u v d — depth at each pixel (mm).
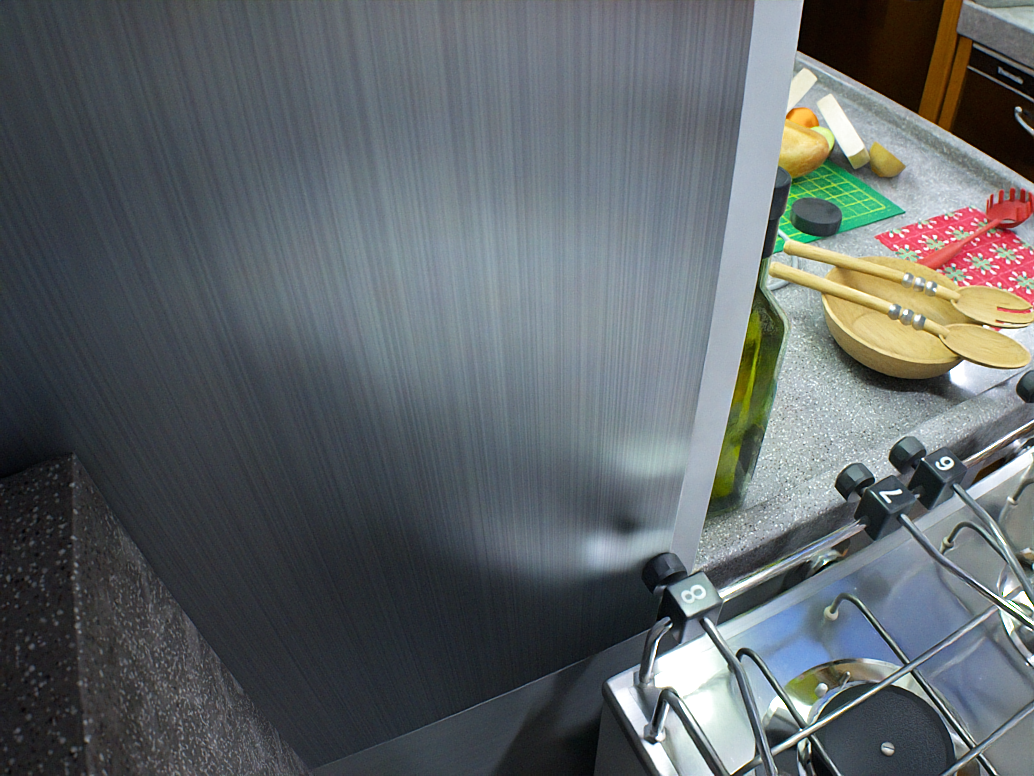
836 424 684
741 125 296
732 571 572
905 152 1081
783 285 836
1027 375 552
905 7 1881
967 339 680
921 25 1855
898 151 1084
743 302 369
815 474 642
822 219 900
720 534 568
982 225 927
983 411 644
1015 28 1571
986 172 1002
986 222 932
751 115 295
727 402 419
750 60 277
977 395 661
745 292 364
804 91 1052
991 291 719
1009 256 873
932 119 1931
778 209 429
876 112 1168
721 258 342
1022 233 914
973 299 722
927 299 776
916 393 707
